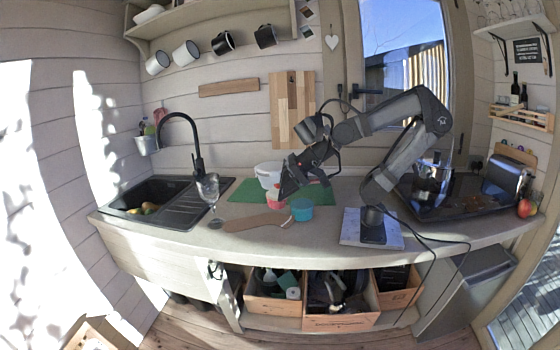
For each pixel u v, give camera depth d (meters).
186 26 0.784
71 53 0.417
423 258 0.418
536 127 0.333
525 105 0.402
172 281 0.647
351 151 0.908
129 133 0.902
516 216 0.394
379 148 0.882
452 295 0.539
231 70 0.866
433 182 0.576
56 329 0.224
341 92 0.810
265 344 0.847
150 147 0.888
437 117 0.345
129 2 0.568
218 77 0.885
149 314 0.870
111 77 0.705
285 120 0.892
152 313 0.900
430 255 0.412
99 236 0.659
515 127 0.529
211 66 0.868
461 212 0.453
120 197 0.784
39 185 0.353
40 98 0.322
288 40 0.783
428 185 0.593
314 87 0.824
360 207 0.621
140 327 0.752
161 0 0.676
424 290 0.772
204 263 0.612
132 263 0.673
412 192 0.604
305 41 0.779
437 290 0.657
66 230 0.469
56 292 0.320
